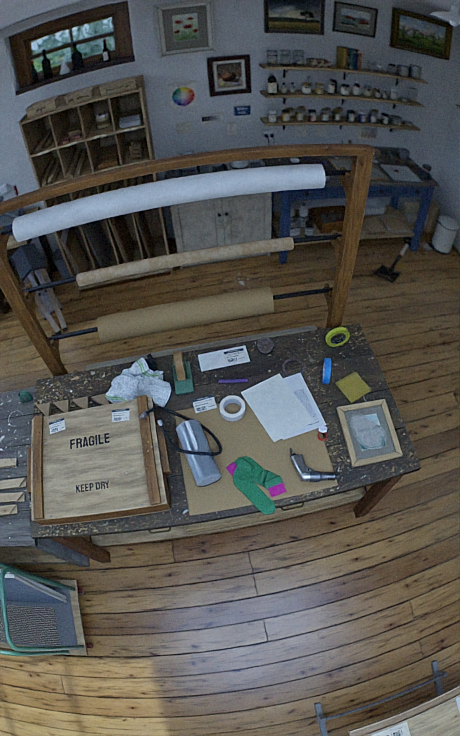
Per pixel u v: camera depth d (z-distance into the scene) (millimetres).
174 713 1617
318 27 2308
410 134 3315
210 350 2033
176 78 2609
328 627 1947
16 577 1467
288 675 1771
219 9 2104
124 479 1525
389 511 2349
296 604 2046
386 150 3438
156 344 3209
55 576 2138
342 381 1880
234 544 2290
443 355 3047
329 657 1822
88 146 2471
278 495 1590
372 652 1808
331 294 2085
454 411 2739
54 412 1849
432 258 3779
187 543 2299
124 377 1844
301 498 1578
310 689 1700
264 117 3045
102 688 1694
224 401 1816
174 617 2017
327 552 2228
